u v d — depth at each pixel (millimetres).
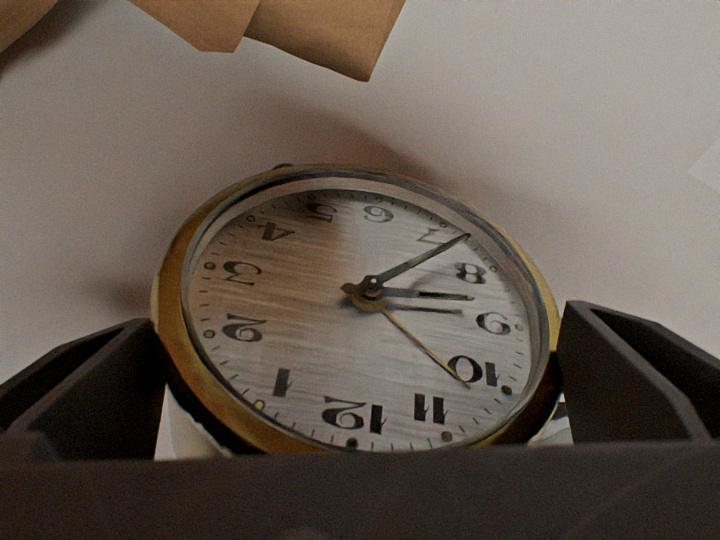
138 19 140
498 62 142
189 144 156
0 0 111
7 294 183
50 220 169
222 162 158
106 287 181
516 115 149
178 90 148
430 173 158
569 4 135
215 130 154
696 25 137
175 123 153
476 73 144
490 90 146
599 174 157
